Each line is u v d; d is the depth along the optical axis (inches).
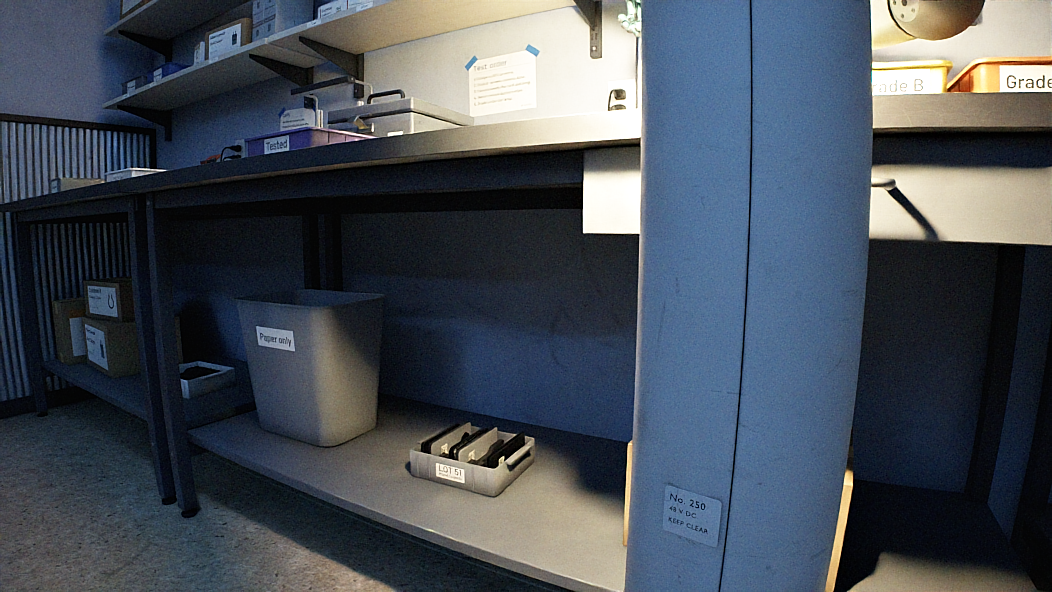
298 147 35.02
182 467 51.17
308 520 53.19
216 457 67.16
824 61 10.58
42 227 79.11
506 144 25.93
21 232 73.01
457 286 63.29
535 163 27.68
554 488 43.19
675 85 12.00
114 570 41.47
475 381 63.51
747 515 11.91
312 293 60.64
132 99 80.51
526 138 25.37
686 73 11.72
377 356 54.98
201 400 63.08
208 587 40.98
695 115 11.64
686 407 12.45
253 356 52.56
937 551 31.16
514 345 60.35
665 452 13.03
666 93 12.29
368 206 64.65
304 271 71.14
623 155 24.39
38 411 76.12
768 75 10.72
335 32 57.85
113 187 47.64
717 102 11.27
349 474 45.06
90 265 86.86
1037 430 34.94
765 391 11.50
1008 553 29.74
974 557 29.91
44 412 77.66
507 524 37.63
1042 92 15.40
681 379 12.52
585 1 48.62
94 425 75.03
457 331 63.99
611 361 54.91
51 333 81.27
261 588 41.64
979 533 32.51
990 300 38.08
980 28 36.09
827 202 10.96
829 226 11.04
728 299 11.60
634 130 22.83
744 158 11.11
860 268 11.73
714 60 11.20
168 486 53.89
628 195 24.49
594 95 52.69
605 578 31.26
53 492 53.57
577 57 53.08
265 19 62.78
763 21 10.60
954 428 40.16
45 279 80.07
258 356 52.18
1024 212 16.98
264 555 46.44
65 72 80.25
